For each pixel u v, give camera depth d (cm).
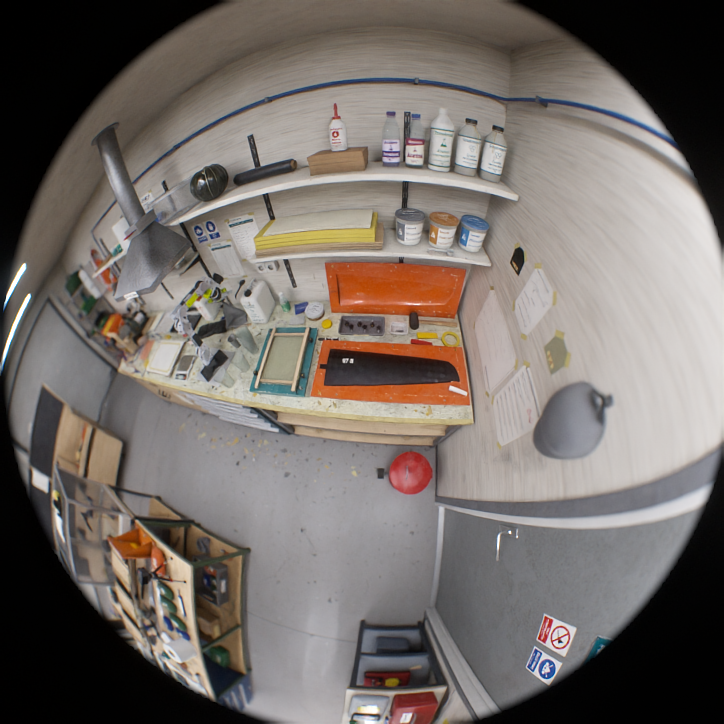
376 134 62.6
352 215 86.7
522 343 63.9
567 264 38.7
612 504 16.8
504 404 73.5
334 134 53.4
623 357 22.6
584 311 34.4
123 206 37.6
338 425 138.9
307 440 181.4
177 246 64.5
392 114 46.5
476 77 32.6
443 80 37.9
